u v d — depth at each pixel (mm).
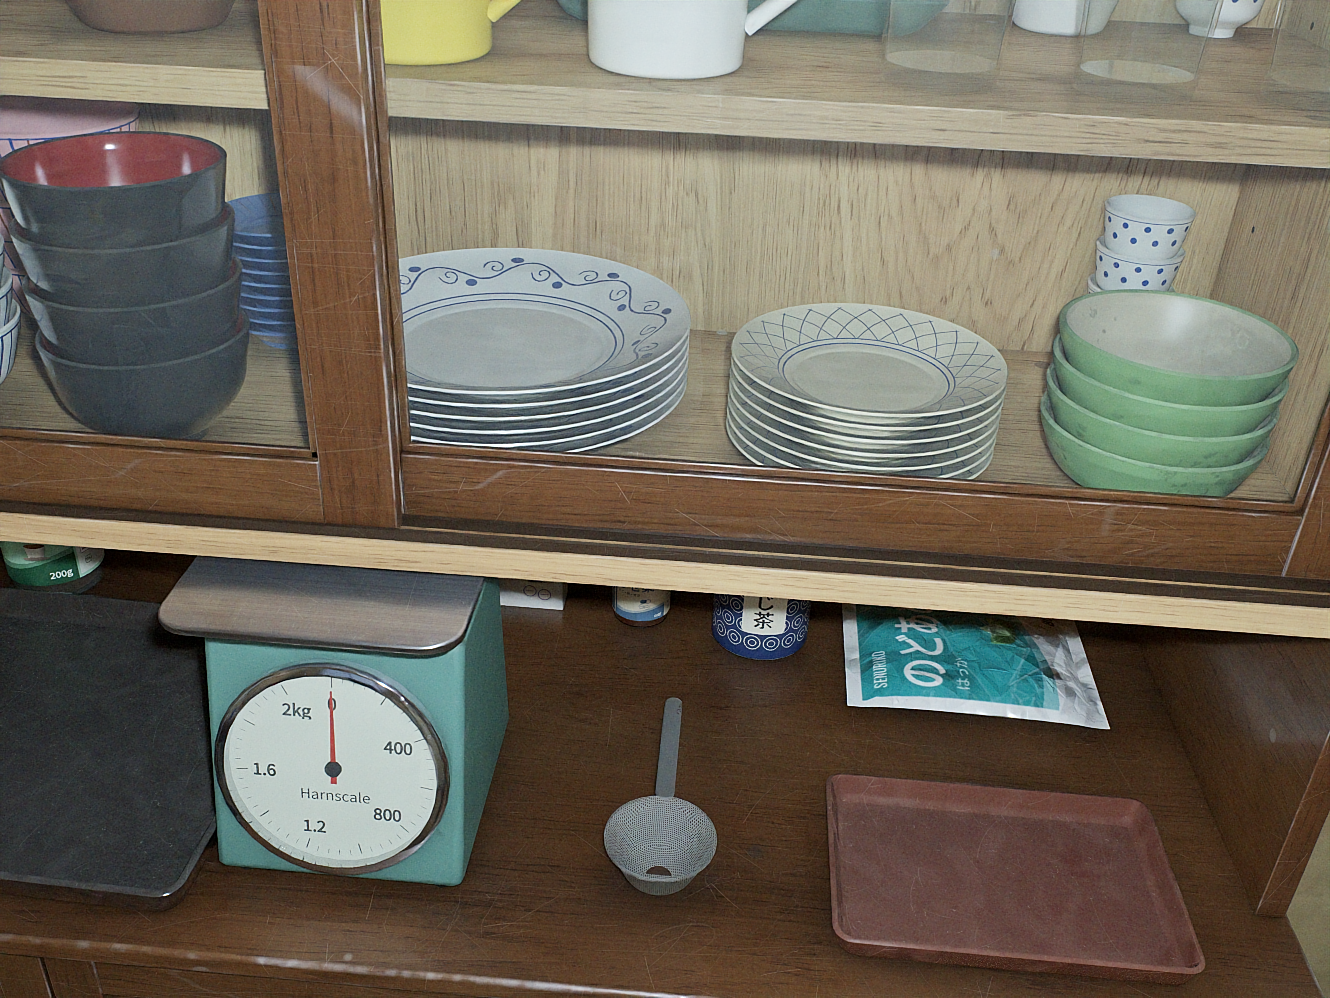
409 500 675
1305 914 1233
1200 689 860
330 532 667
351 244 587
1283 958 727
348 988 715
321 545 669
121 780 811
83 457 660
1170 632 922
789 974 705
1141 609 649
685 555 657
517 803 813
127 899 714
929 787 815
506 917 732
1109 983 707
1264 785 753
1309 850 724
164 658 922
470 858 771
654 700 908
